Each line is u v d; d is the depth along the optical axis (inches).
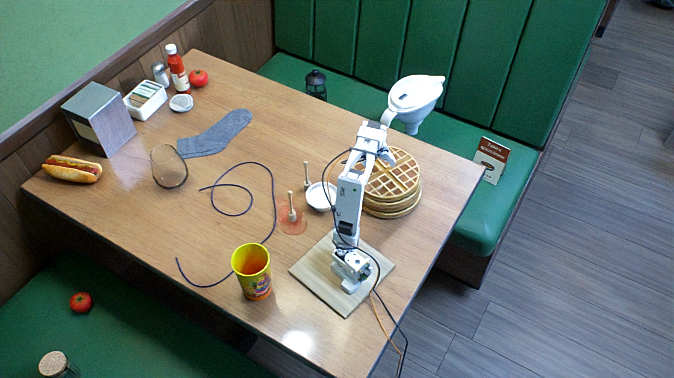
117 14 58.30
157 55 65.78
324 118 60.98
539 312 77.07
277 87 64.45
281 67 84.33
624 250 83.53
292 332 44.74
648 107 104.03
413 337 74.84
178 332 56.68
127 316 57.76
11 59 49.90
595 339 74.43
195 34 70.21
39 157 56.80
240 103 62.70
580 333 75.01
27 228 59.23
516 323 76.02
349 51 79.41
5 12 47.64
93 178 54.09
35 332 56.61
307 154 57.49
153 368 54.06
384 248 49.89
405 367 72.17
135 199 53.81
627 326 75.59
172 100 61.72
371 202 50.74
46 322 57.31
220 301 46.59
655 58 113.58
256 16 80.35
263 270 42.94
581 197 90.20
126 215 52.55
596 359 72.64
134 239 50.76
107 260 73.29
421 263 48.83
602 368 71.85
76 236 66.38
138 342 55.85
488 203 67.03
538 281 80.23
